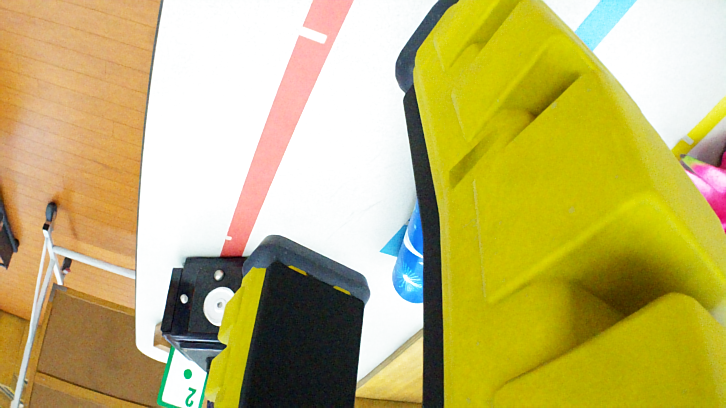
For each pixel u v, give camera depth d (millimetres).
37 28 1039
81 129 1348
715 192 274
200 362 391
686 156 268
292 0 220
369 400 709
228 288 376
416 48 51
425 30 51
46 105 1260
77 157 1451
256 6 222
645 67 237
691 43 219
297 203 345
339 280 82
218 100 269
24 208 1700
